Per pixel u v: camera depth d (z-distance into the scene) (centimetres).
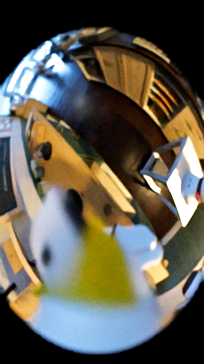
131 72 29.7
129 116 91.4
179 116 22.4
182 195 24.7
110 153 118.4
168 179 29.9
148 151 94.0
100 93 94.7
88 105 109.2
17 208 28.9
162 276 32.7
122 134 103.9
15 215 26.5
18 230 24.5
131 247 8.2
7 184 26.4
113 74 47.8
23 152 55.3
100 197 39.8
